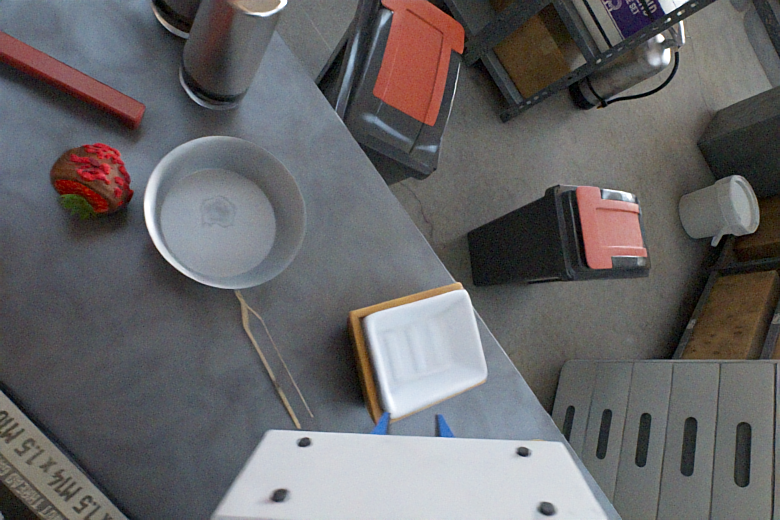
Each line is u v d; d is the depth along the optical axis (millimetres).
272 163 379
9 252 309
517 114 1872
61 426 307
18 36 332
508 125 1952
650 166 2487
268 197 404
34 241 317
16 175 318
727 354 1990
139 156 361
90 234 334
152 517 324
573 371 1787
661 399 1463
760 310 2080
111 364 327
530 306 1831
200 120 390
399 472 185
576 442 1630
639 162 2437
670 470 1342
